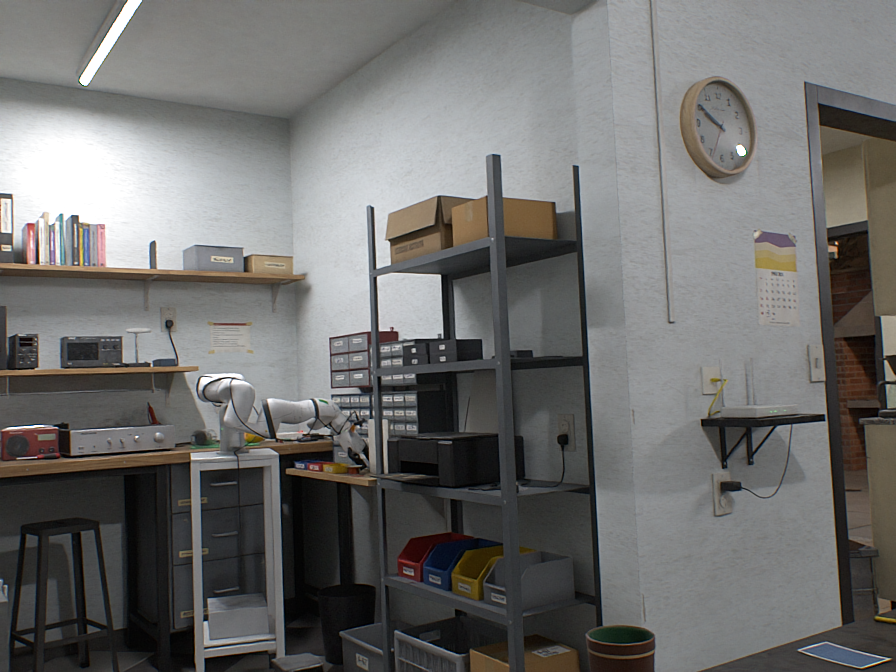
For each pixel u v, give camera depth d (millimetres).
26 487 3831
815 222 2877
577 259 2695
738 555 2549
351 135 4053
